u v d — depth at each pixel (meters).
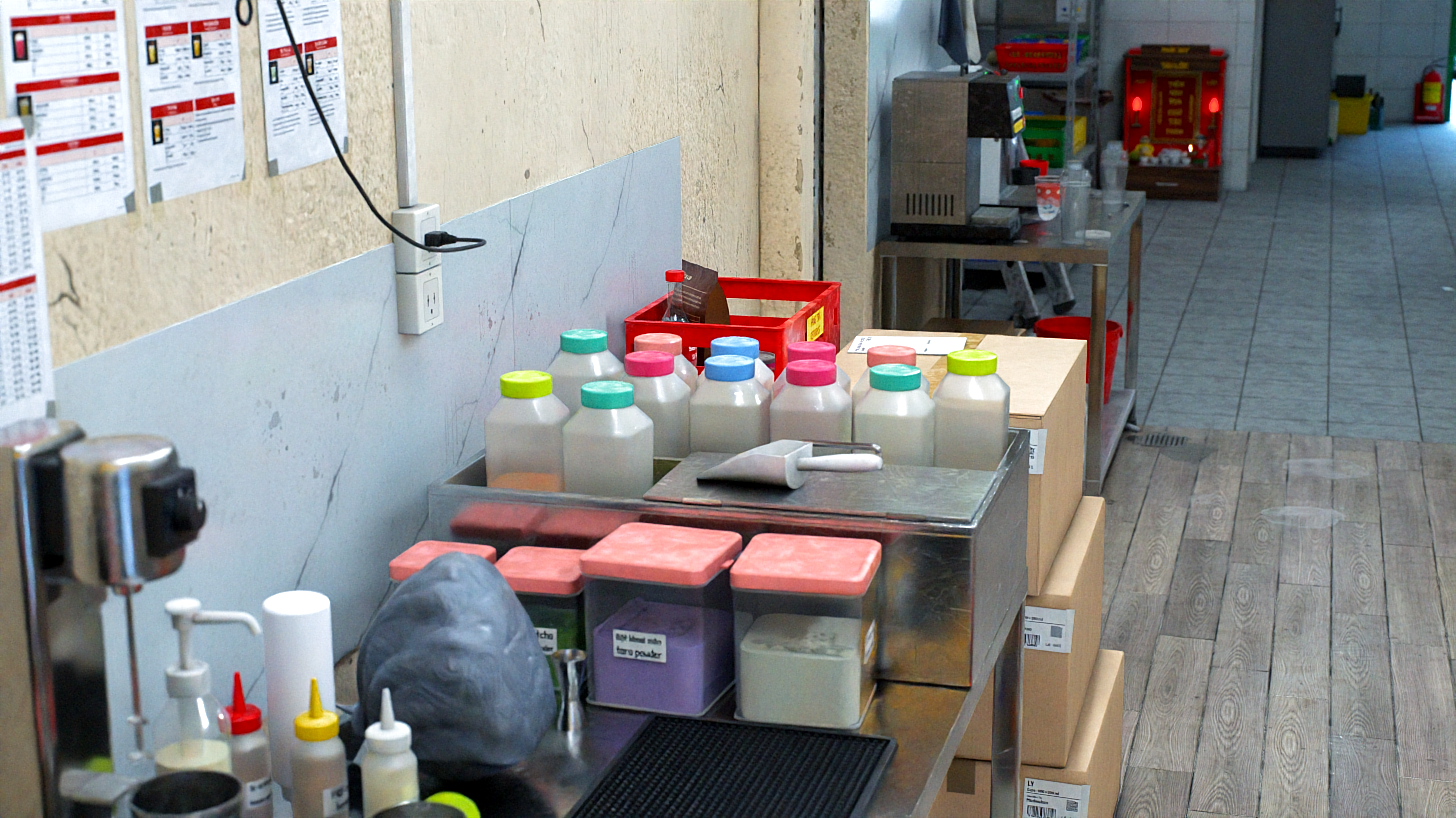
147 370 2.266
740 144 4.538
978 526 2.568
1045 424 3.443
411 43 2.880
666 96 4.009
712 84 4.305
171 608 1.988
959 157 5.850
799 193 4.679
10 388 2.025
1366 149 14.632
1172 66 12.310
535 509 2.706
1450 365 7.985
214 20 2.364
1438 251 10.498
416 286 2.860
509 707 2.247
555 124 3.438
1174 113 12.580
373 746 2.118
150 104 2.245
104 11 2.152
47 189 2.073
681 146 4.121
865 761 2.362
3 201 1.997
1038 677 3.538
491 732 2.239
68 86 2.098
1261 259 10.299
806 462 2.675
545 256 3.417
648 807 2.251
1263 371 7.903
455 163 3.050
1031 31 12.101
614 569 2.491
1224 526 5.981
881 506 2.611
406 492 2.941
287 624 2.174
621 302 3.807
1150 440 6.911
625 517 2.674
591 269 3.638
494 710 2.236
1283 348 8.297
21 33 2.017
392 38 2.817
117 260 2.204
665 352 2.947
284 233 2.557
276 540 2.575
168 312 2.309
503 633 2.271
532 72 3.325
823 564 2.481
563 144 3.480
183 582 2.366
